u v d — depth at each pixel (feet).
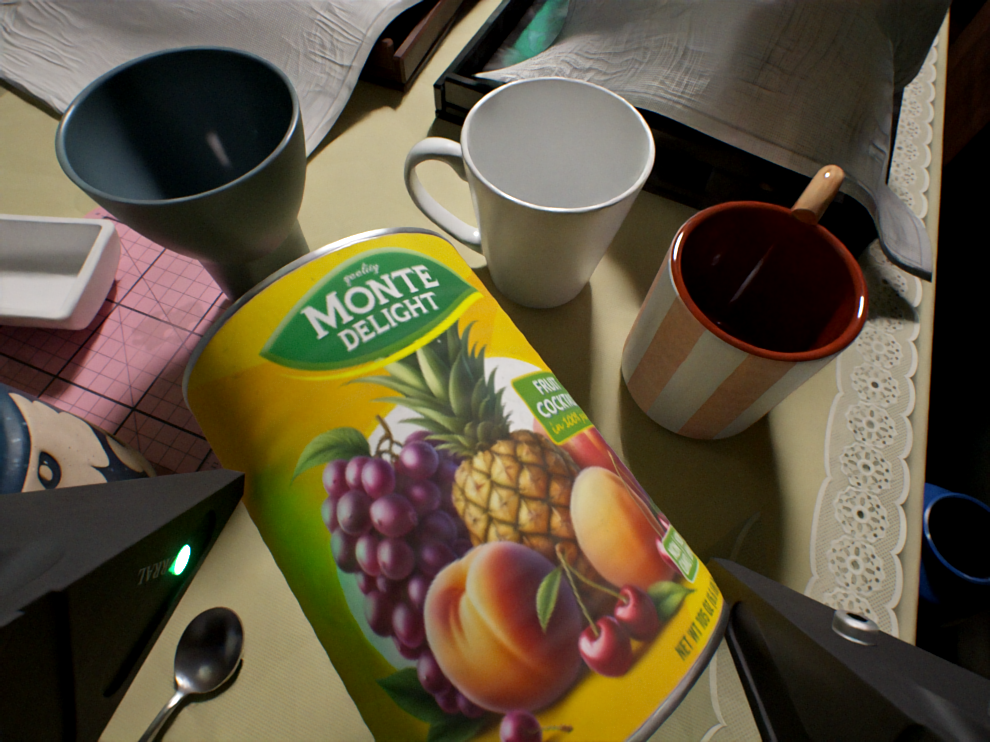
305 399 0.329
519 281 0.978
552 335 1.046
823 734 0.251
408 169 0.905
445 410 0.327
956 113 1.725
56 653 0.189
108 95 0.764
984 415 2.434
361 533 0.309
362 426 0.320
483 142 0.919
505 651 0.283
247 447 0.346
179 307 1.042
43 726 0.190
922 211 1.227
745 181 1.095
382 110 1.326
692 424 0.893
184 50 0.786
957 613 1.660
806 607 0.313
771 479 0.926
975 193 1.682
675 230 1.178
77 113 0.728
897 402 1.001
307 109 1.261
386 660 0.301
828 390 1.008
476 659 0.284
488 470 0.316
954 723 0.225
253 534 0.862
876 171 0.941
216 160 0.901
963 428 2.533
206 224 0.700
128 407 0.945
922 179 1.279
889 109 0.922
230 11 1.246
